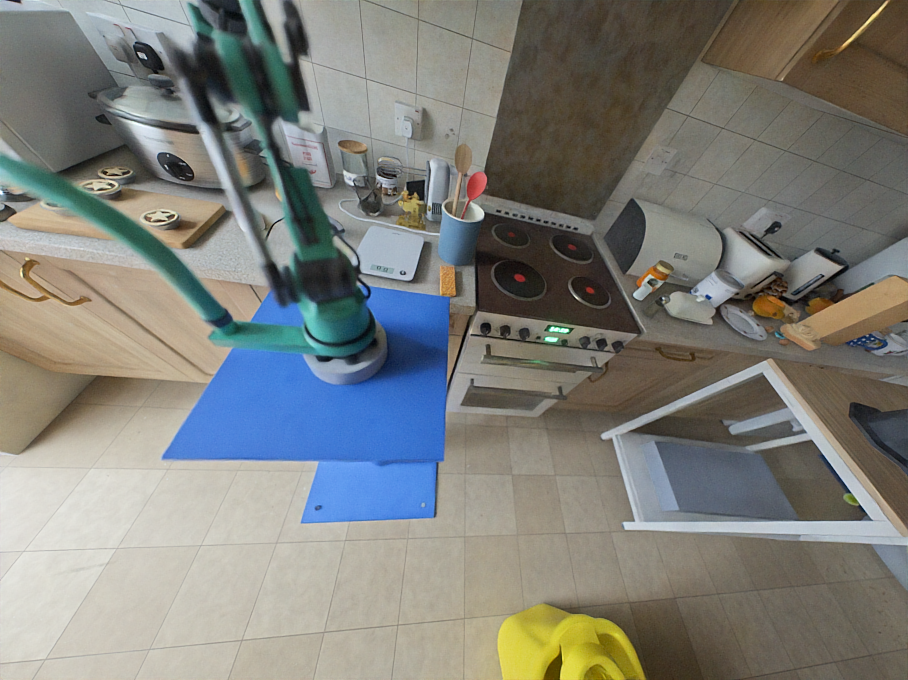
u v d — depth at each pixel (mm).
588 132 873
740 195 1057
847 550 1490
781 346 947
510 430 1454
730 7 666
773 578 1306
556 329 794
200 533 944
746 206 1095
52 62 599
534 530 1192
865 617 1296
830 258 1024
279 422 407
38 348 880
